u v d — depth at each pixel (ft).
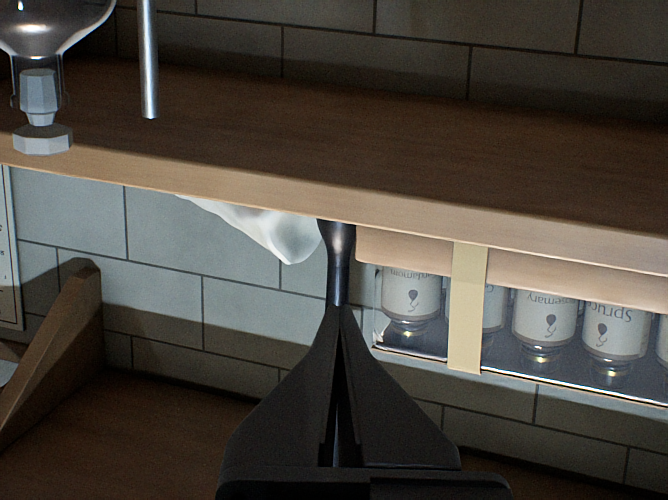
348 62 2.773
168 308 3.265
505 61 2.621
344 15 2.734
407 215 2.061
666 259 1.904
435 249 2.123
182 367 3.324
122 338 3.373
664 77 2.498
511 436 2.975
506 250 2.070
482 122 2.504
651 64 2.499
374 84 2.768
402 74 2.730
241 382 3.259
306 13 2.770
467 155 2.276
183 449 3.027
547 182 2.130
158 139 2.328
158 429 3.117
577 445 2.909
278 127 2.431
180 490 2.852
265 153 2.258
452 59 2.669
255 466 0.750
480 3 2.596
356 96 2.690
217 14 2.865
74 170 2.317
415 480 0.743
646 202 2.038
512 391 2.926
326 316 0.964
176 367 3.333
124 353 3.391
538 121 2.521
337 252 2.343
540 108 2.629
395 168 2.188
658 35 2.472
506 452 2.999
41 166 2.346
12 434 3.029
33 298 3.452
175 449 3.026
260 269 3.093
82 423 3.138
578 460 2.924
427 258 2.136
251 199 2.178
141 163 2.247
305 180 2.120
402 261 2.158
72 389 3.274
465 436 3.030
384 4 2.685
